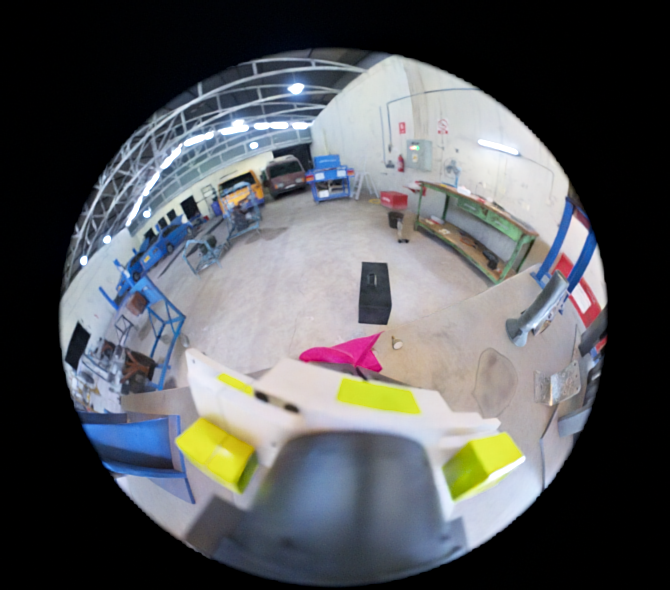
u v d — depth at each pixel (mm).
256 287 1665
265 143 4968
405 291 1358
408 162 1823
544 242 538
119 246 3318
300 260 1864
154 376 1067
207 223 6812
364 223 2395
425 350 170
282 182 4624
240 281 1804
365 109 1566
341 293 1431
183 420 136
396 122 1367
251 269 1933
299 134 5057
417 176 2020
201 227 6591
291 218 3084
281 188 4786
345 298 1388
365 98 1205
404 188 2541
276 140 5017
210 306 1611
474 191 1192
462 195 1022
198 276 2046
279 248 2173
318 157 2518
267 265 1919
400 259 1661
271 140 4890
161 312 1824
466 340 167
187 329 1440
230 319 1423
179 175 3980
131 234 4212
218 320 1442
